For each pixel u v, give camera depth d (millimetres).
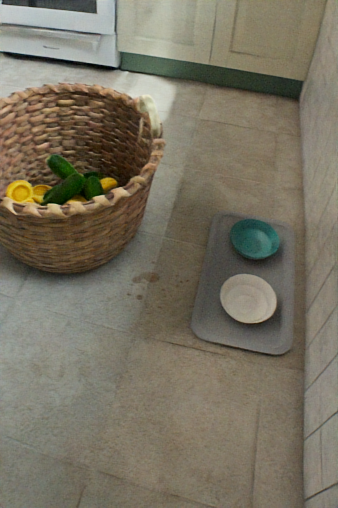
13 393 792
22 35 1846
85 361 859
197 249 1115
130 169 1205
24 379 818
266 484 667
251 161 1413
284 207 1243
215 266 1066
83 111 1203
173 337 910
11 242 927
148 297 995
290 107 1693
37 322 929
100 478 673
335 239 863
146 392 807
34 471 677
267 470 685
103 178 1281
